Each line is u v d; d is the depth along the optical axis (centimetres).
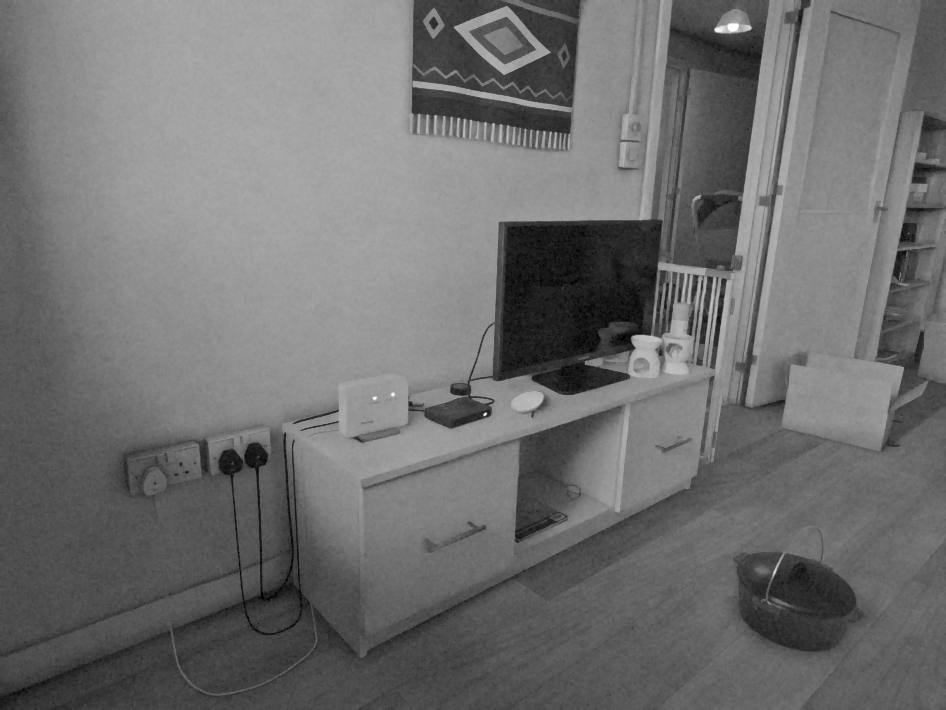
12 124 110.2
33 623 129.5
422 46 158.0
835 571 179.9
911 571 181.1
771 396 321.9
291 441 154.0
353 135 152.6
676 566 180.0
